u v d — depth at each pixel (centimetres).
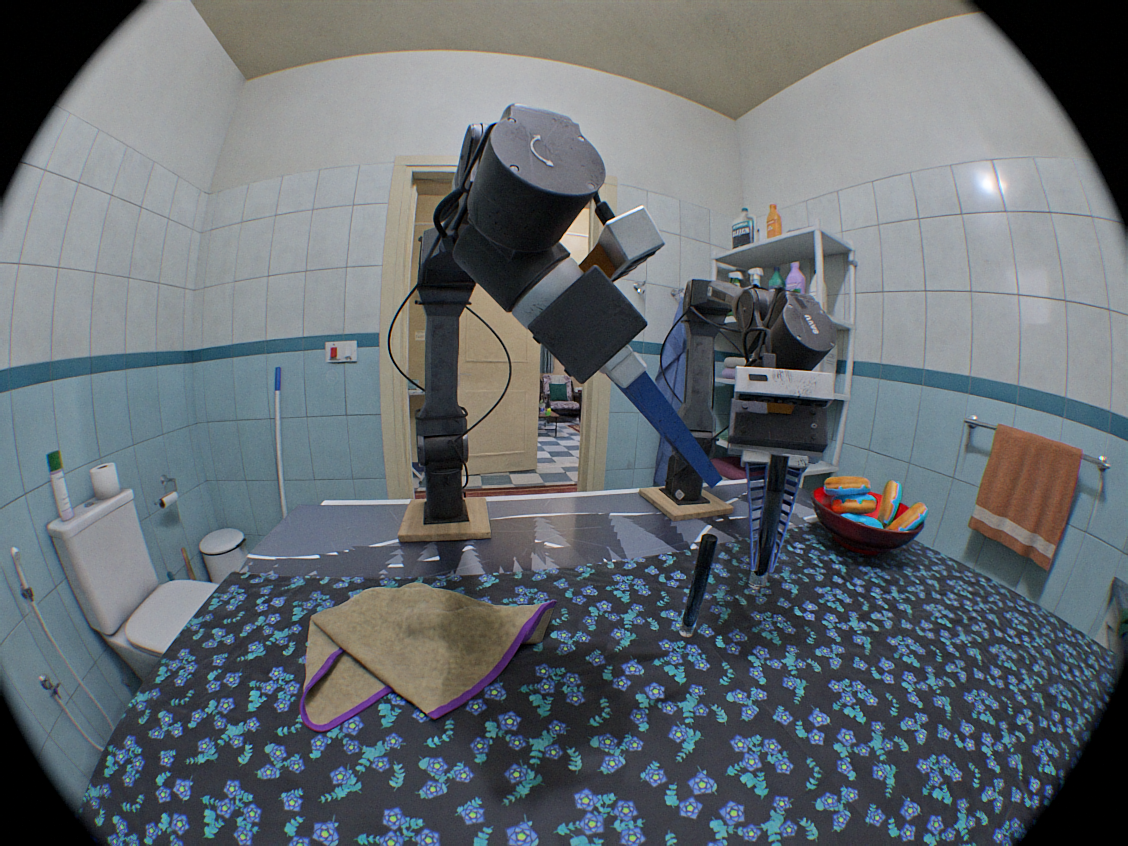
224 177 93.5
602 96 132.4
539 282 18.7
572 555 51.5
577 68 124.3
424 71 107.2
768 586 42.0
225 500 132.5
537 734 22.6
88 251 33.5
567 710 25.1
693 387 65.5
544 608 32.9
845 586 39.3
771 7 53.3
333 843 10.2
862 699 20.8
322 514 57.9
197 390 117.0
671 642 33.3
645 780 18.2
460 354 322.3
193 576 98.7
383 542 51.1
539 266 18.3
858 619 32.1
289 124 96.6
